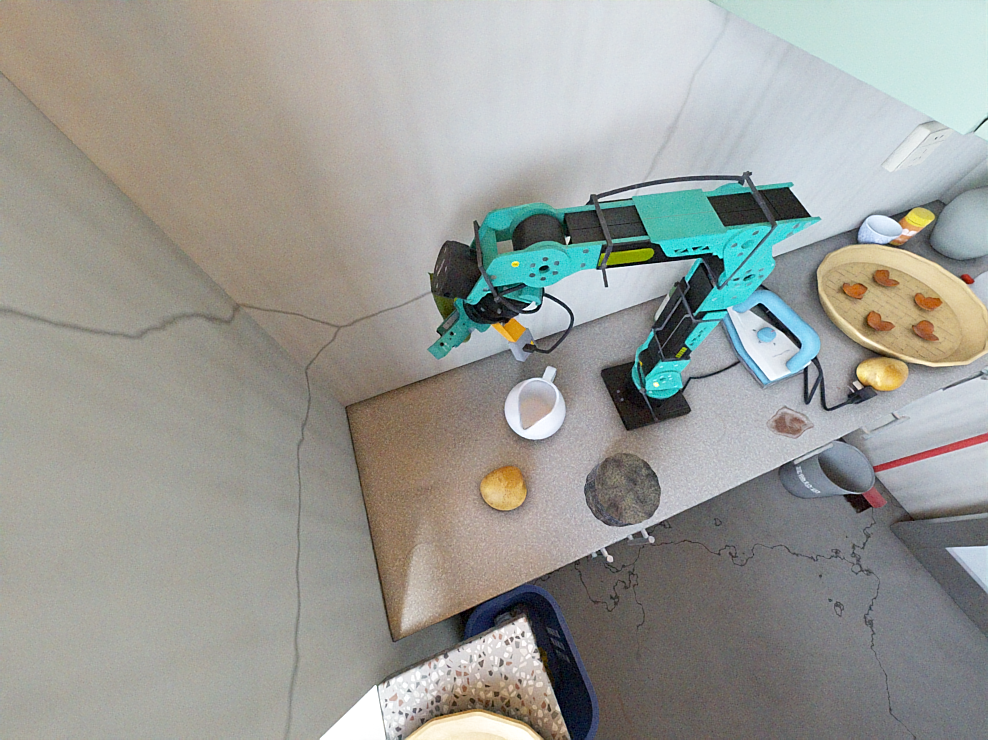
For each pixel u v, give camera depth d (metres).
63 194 0.258
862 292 0.862
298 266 0.454
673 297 0.523
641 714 1.141
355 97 0.329
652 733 1.118
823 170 0.702
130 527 0.223
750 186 0.362
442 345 0.469
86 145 0.287
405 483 0.694
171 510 0.258
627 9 0.349
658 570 1.335
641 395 0.697
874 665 1.176
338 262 0.471
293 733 0.296
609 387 0.762
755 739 1.101
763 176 0.649
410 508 0.671
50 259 0.232
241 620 0.286
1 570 0.157
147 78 0.269
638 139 0.483
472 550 0.633
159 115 0.289
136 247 0.316
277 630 0.323
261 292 0.465
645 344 0.636
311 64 0.299
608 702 1.158
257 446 0.397
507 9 0.316
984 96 0.223
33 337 0.205
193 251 0.390
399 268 0.517
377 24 0.293
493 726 0.431
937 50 0.235
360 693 0.425
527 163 0.452
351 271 0.490
